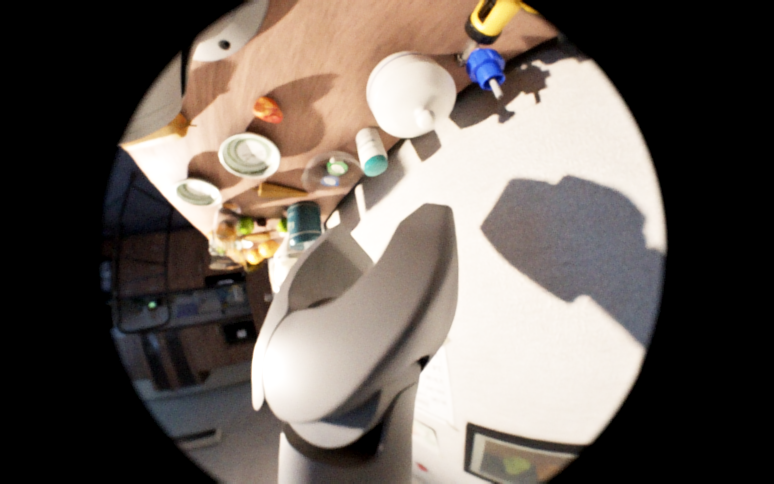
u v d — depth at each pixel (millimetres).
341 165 224
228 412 594
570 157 64
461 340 191
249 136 114
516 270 133
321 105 124
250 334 1402
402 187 256
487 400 142
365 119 165
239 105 75
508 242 139
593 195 54
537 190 104
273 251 520
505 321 142
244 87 60
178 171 85
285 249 448
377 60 81
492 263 157
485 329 163
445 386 209
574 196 72
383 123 123
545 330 100
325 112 137
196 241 1033
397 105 96
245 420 594
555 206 91
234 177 171
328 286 92
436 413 221
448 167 185
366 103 138
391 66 67
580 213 69
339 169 233
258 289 1536
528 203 115
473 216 170
